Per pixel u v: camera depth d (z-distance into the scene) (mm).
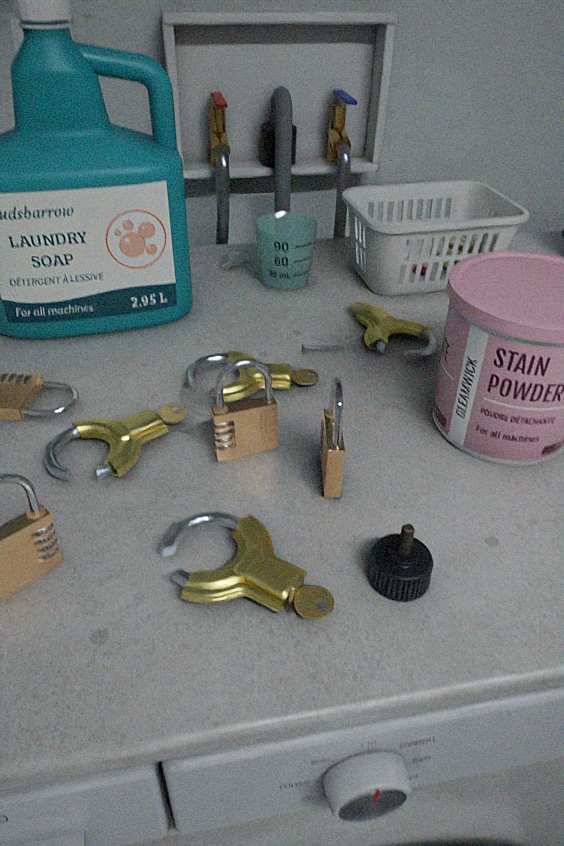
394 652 367
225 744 335
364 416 545
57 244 577
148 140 593
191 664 359
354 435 524
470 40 829
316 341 644
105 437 502
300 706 340
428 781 416
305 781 379
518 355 433
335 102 813
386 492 471
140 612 385
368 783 356
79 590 397
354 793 355
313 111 835
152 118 585
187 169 820
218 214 829
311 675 354
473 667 360
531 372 437
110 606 388
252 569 391
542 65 866
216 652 365
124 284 617
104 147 560
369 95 836
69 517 446
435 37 819
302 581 396
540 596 399
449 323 478
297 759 358
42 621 379
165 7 745
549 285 464
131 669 355
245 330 659
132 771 337
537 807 505
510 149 931
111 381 581
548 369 434
